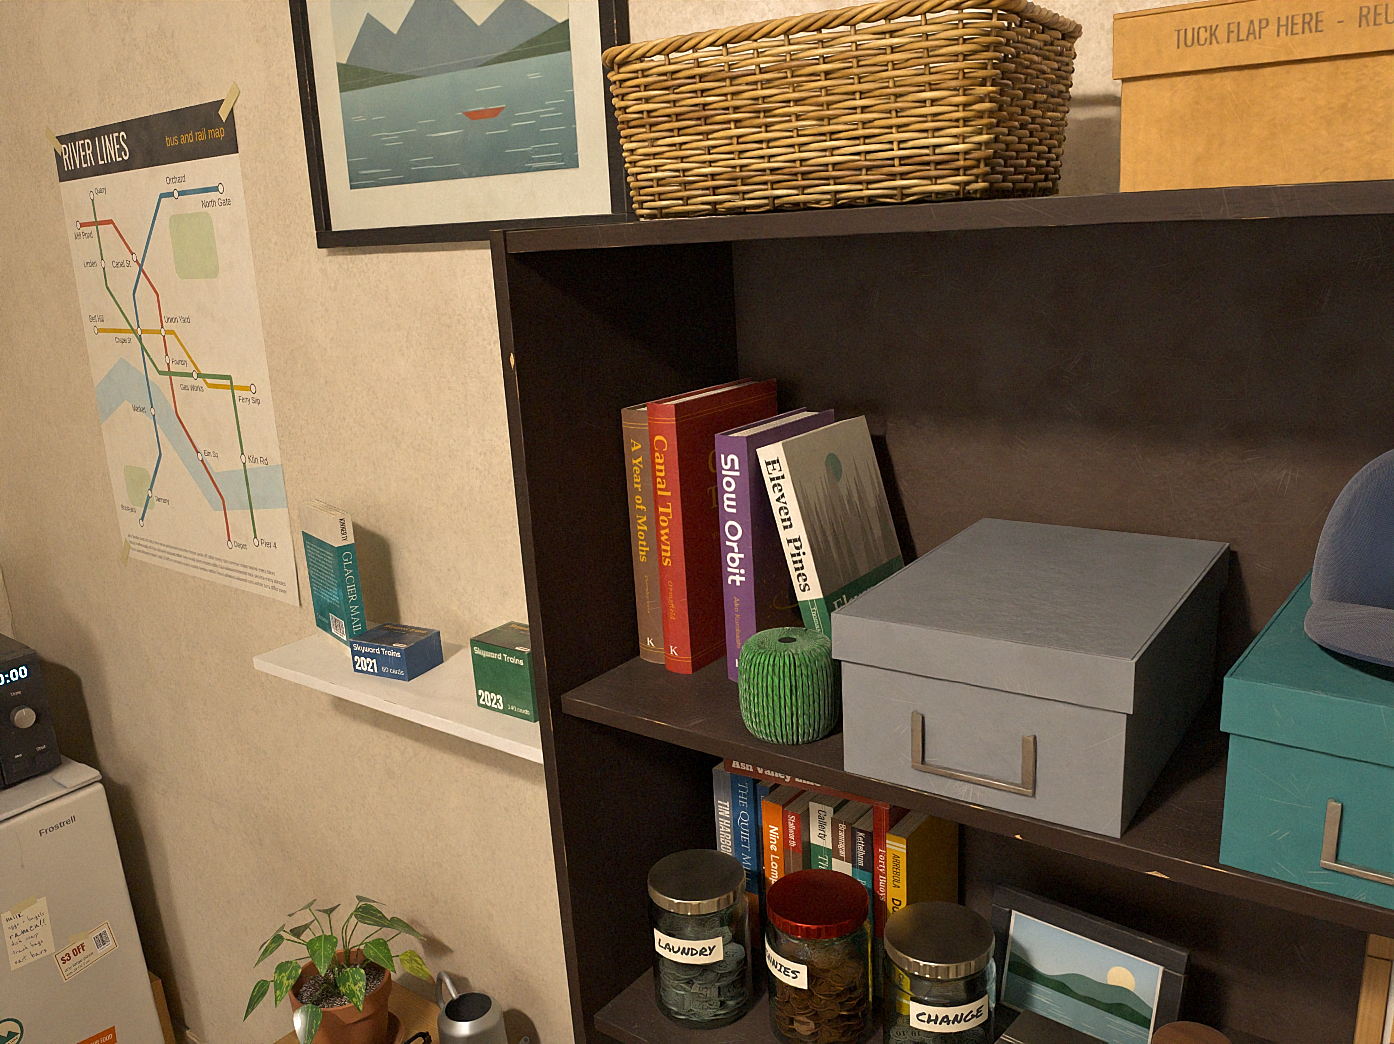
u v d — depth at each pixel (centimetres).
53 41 184.2
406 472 153.5
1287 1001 92.2
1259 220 79.8
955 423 98.2
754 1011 102.5
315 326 158.1
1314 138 55.0
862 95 69.6
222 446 180.4
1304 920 89.8
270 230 159.2
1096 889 100.6
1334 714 58.2
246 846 210.8
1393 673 60.3
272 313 163.7
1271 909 91.3
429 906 176.9
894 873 98.2
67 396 211.3
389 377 150.8
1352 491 67.6
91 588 225.3
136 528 206.1
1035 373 92.7
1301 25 53.8
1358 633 60.7
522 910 162.0
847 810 102.9
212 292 171.5
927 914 93.0
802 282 103.9
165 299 180.3
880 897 100.5
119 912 225.7
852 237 99.8
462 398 142.9
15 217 207.6
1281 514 83.7
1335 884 60.6
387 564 161.2
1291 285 79.6
